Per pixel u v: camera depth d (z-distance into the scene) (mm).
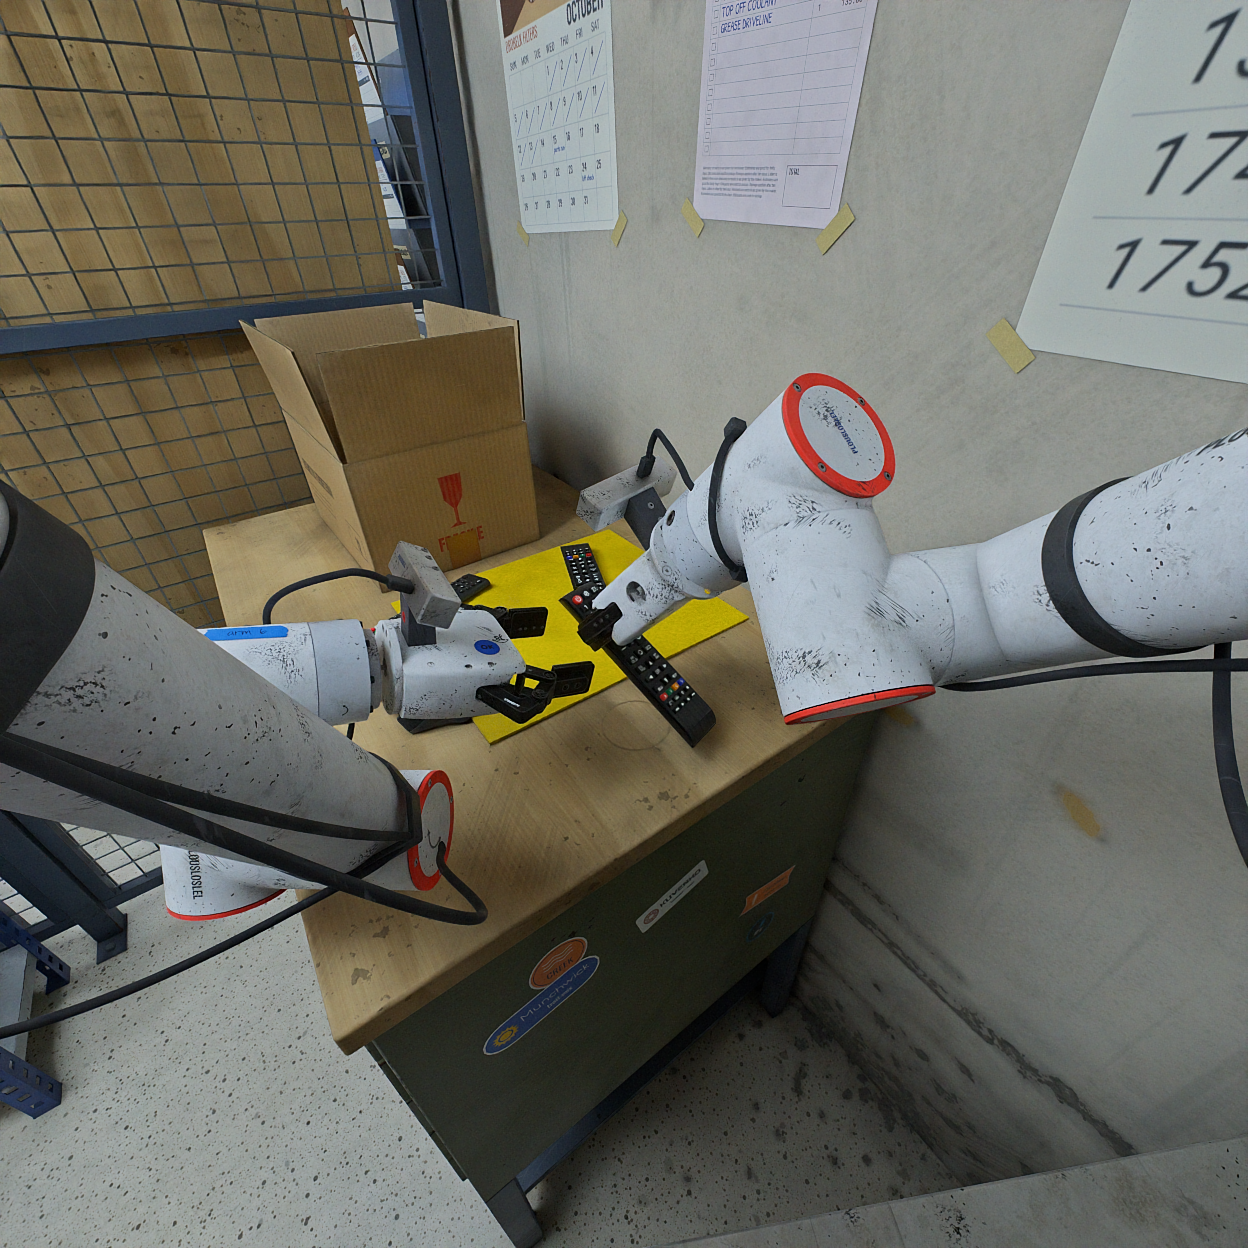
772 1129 1042
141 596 190
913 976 887
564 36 787
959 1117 917
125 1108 1092
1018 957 713
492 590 841
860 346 602
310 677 397
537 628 577
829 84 536
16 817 1130
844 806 810
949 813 721
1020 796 634
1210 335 396
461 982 456
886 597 299
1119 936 599
